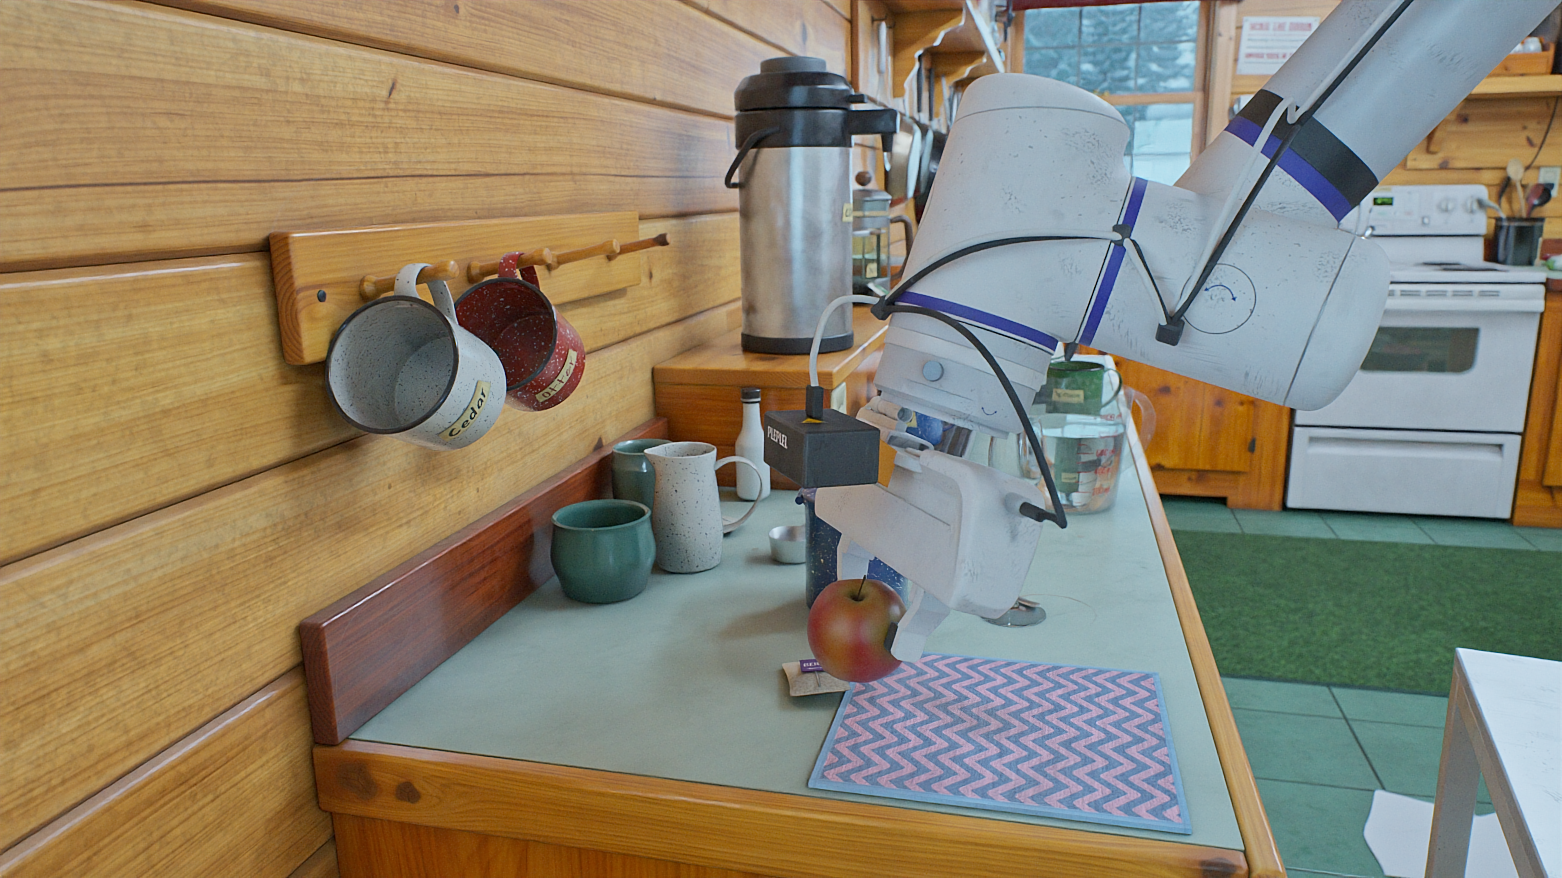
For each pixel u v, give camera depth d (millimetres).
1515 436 3749
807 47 1916
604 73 1065
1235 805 589
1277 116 548
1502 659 938
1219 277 547
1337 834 2029
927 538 577
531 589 913
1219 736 661
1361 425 3860
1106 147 578
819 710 703
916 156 2950
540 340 833
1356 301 534
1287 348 546
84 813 513
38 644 484
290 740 651
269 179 615
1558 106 4061
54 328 486
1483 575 3323
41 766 488
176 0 549
